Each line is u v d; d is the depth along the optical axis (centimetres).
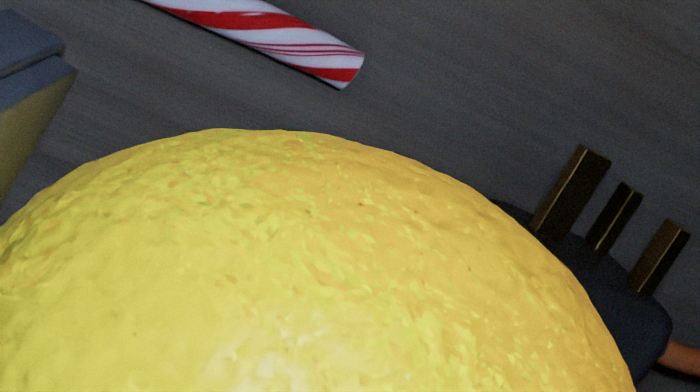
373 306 7.6
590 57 25.5
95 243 7.9
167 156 9.0
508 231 9.2
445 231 8.5
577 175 23.9
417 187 8.9
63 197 8.7
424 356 7.5
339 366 7.3
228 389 7.1
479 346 7.8
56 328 7.5
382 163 9.3
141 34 22.7
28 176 23.4
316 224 8.0
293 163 8.7
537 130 25.9
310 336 7.3
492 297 8.2
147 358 7.2
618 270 25.2
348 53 23.1
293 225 7.9
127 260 7.7
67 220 8.4
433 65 24.6
